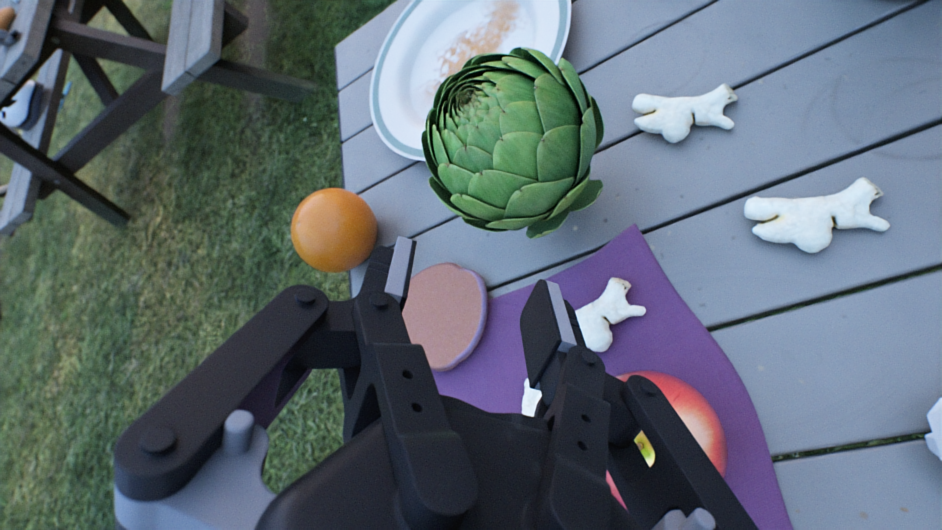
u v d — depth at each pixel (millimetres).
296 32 2038
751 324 283
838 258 270
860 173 275
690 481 117
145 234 2288
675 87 348
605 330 312
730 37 337
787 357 269
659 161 339
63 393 2278
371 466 92
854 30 299
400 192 465
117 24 3409
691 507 116
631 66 371
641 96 343
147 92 1784
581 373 138
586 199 305
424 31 498
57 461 2099
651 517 126
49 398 2317
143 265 2202
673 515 117
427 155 306
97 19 3677
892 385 243
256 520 83
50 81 2243
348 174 513
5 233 2047
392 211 463
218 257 1902
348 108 545
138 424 82
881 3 293
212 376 95
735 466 266
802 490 250
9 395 2605
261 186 1864
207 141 2177
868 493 237
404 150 450
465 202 277
